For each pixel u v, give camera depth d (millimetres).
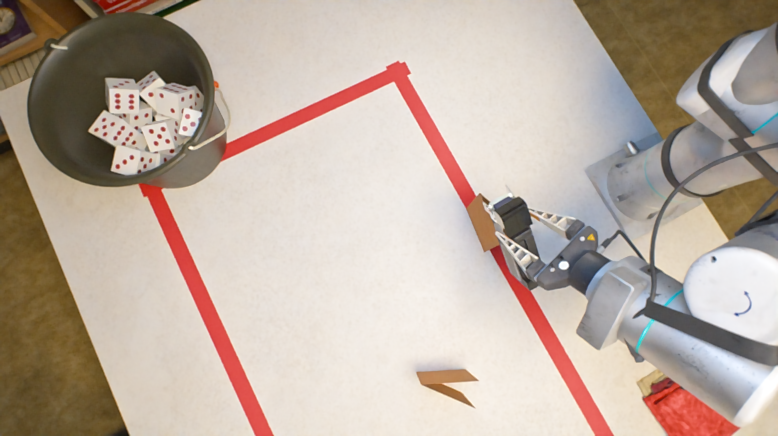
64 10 1606
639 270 566
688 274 491
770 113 627
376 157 1059
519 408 970
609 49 2037
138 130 1005
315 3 1122
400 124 1072
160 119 966
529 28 1111
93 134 945
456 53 1101
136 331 996
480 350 989
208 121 828
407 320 999
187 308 1003
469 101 1081
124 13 858
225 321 999
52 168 1055
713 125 682
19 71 1662
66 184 1049
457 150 1062
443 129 1070
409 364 984
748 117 641
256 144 1064
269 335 994
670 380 952
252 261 1020
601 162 1041
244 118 1074
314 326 997
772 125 631
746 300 449
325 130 1070
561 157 1059
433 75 1092
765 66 582
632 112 1076
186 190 1046
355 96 1083
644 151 963
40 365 1818
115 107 939
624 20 2059
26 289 1867
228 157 1059
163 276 1015
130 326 997
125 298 1007
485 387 977
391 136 1067
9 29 1513
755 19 2060
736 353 465
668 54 2033
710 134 760
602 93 1084
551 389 976
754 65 596
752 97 620
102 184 806
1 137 1846
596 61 1097
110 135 922
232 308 1003
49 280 1873
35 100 835
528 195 1044
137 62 958
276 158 1059
